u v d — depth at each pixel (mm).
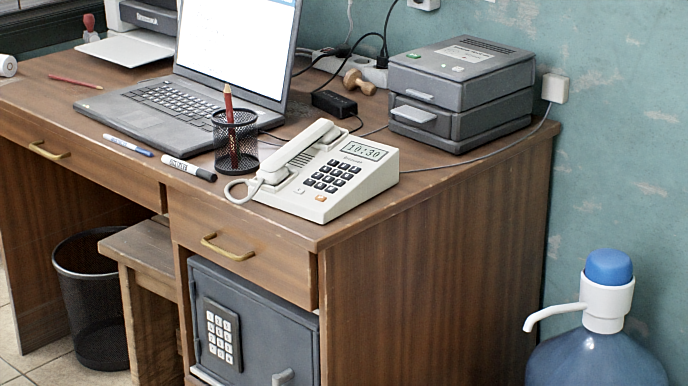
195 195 1757
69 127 2008
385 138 1936
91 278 2405
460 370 2021
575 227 2074
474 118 1840
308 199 1634
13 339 2686
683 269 1927
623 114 1912
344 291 1671
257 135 1795
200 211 1788
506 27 2036
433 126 1861
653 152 1893
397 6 2222
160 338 2378
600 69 1916
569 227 2085
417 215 1758
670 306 1974
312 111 2071
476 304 1991
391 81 1907
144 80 2244
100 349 2515
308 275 1627
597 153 1980
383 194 1712
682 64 1796
